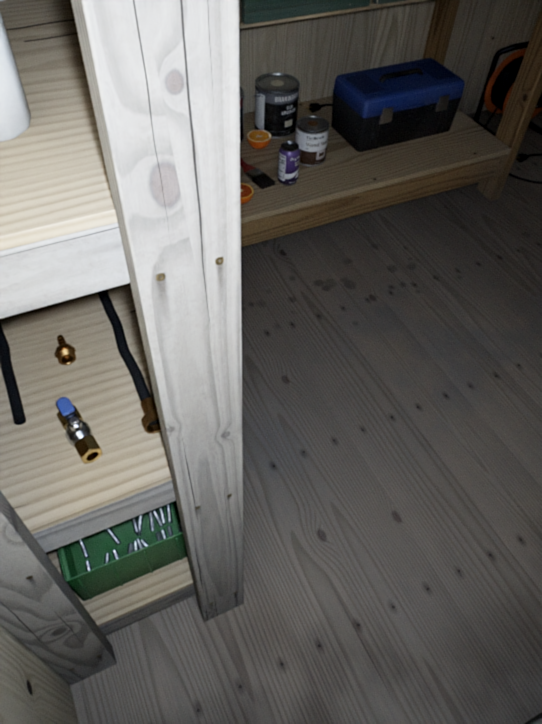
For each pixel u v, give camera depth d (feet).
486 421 4.958
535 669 3.726
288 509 4.380
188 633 3.795
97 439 2.595
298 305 5.787
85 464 2.512
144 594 3.500
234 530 2.918
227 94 1.201
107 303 3.072
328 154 6.297
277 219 5.729
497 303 5.900
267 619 3.868
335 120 6.533
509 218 6.840
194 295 1.584
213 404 2.012
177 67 1.115
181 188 1.317
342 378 5.207
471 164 6.401
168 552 3.460
